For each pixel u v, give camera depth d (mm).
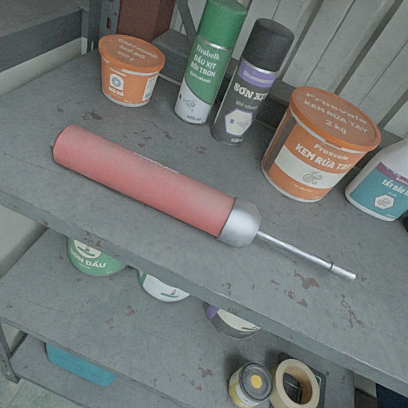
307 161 477
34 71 587
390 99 683
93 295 765
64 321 707
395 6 580
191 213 389
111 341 710
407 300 463
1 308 685
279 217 494
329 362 844
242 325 745
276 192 533
